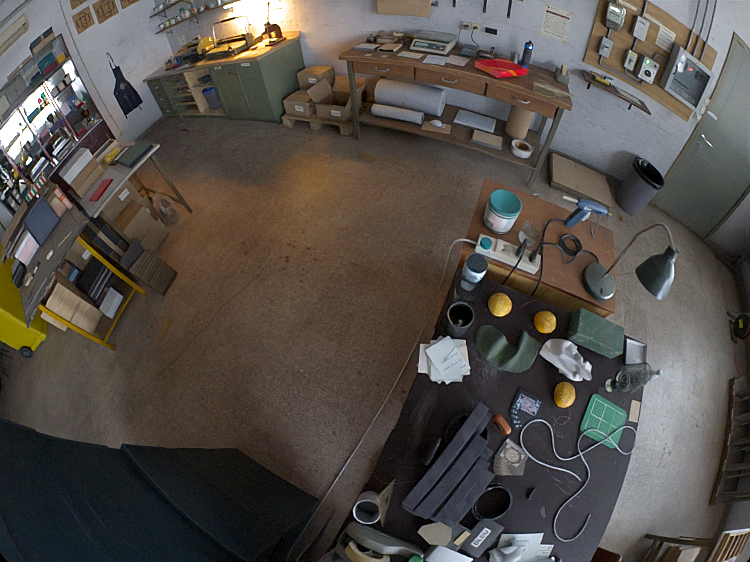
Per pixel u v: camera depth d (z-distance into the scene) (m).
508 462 0.609
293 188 2.219
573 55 1.468
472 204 2.044
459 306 0.770
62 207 1.165
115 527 0.244
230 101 2.657
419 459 0.640
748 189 0.966
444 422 0.685
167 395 1.423
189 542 0.375
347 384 1.467
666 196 1.846
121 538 0.228
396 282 1.755
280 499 0.928
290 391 1.454
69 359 1.502
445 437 0.634
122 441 1.227
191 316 1.697
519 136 2.077
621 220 1.929
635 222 1.928
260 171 2.371
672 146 1.455
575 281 0.841
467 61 1.638
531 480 0.575
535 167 1.921
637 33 0.929
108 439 1.215
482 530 0.507
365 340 1.586
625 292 1.611
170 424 1.330
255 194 2.221
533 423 0.655
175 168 2.587
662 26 0.737
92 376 1.447
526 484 0.571
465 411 0.695
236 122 2.923
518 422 0.663
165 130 3.175
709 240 1.724
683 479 0.813
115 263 1.984
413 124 2.237
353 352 1.554
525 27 1.487
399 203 2.072
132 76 2.471
